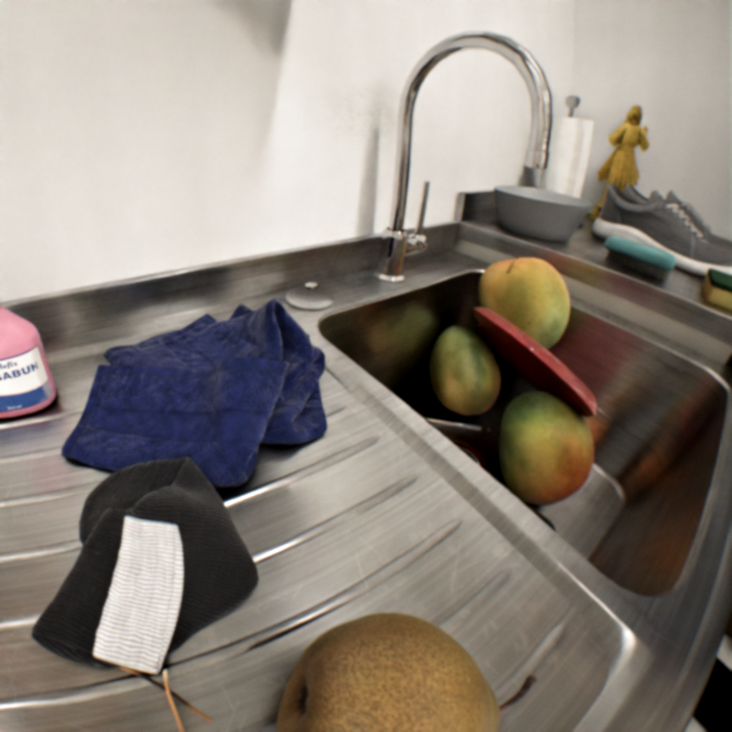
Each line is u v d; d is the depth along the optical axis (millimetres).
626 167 466
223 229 456
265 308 313
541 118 237
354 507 196
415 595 136
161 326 439
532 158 256
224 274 463
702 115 311
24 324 297
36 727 94
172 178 411
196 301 466
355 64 416
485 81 495
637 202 381
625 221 384
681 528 102
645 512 179
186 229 441
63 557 184
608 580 94
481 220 584
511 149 585
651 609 68
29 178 364
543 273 357
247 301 482
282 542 183
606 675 58
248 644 130
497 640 99
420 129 489
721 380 162
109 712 104
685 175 380
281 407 273
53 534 199
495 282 413
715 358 187
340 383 317
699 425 176
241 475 212
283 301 472
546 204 421
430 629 84
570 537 250
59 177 373
